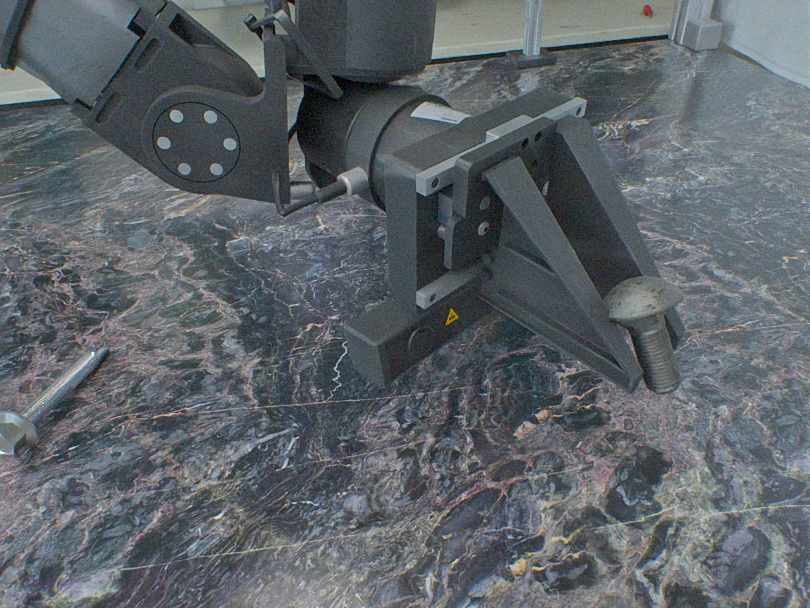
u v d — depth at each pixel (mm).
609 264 243
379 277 456
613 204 235
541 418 334
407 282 249
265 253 495
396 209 229
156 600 264
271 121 257
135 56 241
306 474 313
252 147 263
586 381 354
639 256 235
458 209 219
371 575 267
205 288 459
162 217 559
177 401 363
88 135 751
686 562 263
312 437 333
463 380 362
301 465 318
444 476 307
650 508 285
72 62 237
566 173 238
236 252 499
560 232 218
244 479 313
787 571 257
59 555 285
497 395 350
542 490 296
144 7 239
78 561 282
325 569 271
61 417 358
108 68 240
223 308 437
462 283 260
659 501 287
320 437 333
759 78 761
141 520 297
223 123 254
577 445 317
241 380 374
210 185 270
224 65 265
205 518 296
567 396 346
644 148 613
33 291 471
